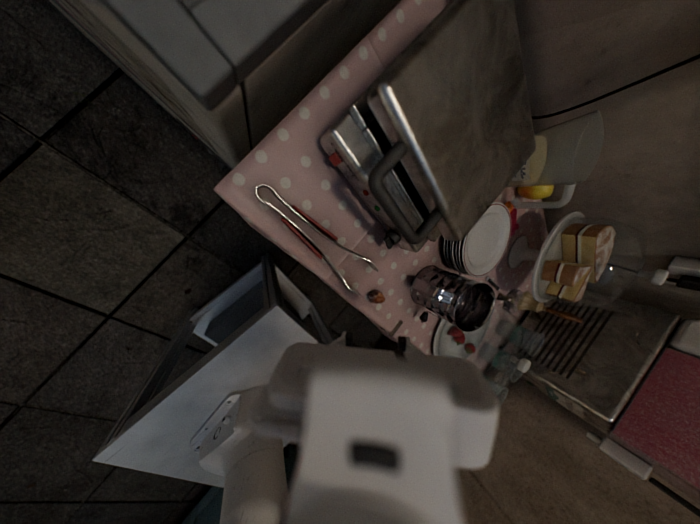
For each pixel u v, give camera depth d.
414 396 0.079
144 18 0.149
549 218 0.681
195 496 1.228
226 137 0.288
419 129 0.215
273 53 0.214
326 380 0.085
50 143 0.639
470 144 0.253
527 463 0.755
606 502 0.616
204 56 0.168
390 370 0.086
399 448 0.077
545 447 0.751
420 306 0.504
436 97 0.213
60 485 0.905
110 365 0.865
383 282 0.428
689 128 0.363
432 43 0.195
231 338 0.462
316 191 0.314
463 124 0.239
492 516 0.733
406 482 0.076
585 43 0.369
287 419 0.148
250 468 0.352
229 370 0.453
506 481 0.761
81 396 0.850
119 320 0.842
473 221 0.297
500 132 0.270
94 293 0.780
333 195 0.328
